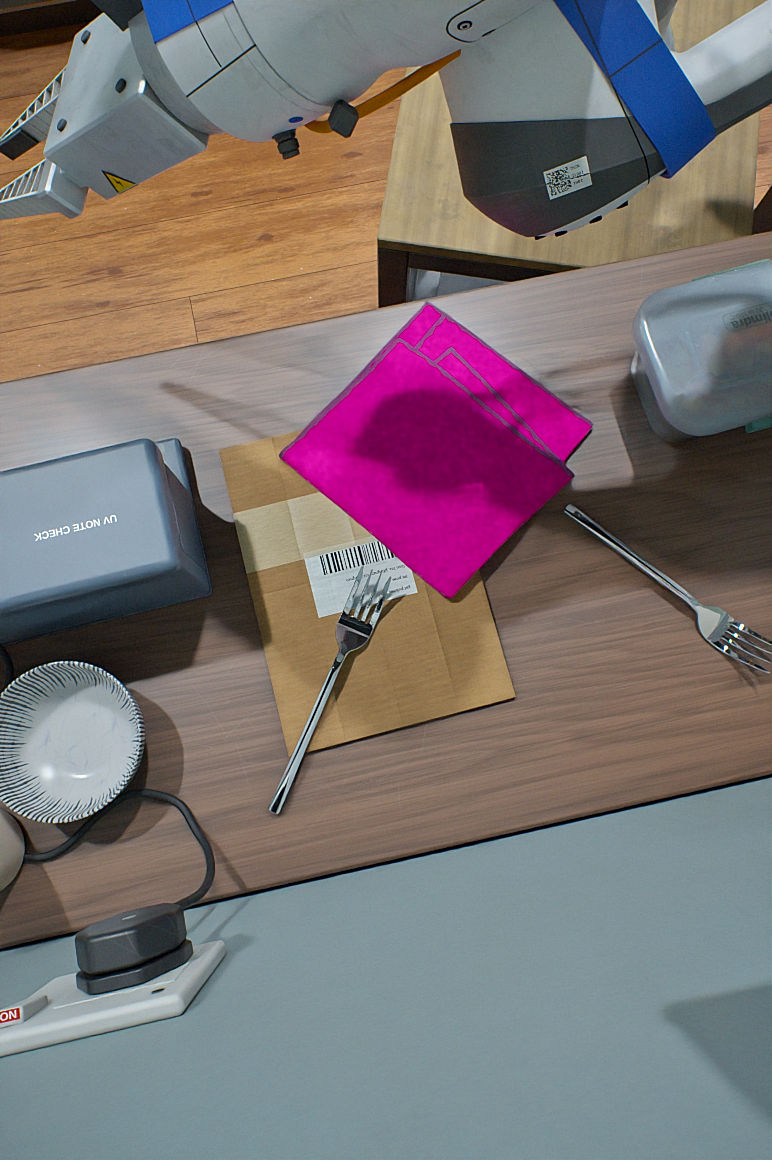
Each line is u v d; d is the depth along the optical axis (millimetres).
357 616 571
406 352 611
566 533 590
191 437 604
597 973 252
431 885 446
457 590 565
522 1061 201
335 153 1636
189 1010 308
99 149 373
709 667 570
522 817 550
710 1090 168
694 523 592
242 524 586
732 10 857
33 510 484
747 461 601
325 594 576
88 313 1565
